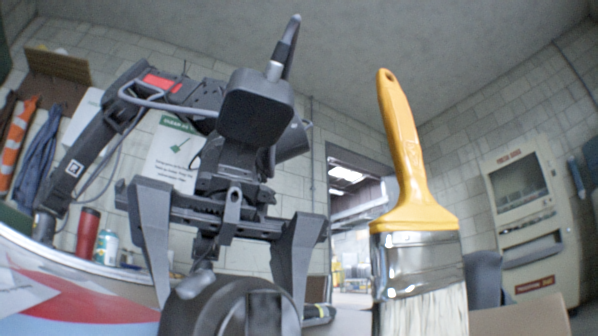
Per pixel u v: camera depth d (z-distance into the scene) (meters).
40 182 0.723
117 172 1.130
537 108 1.437
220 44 1.788
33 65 0.711
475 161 2.057
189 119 0.268
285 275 0.139
